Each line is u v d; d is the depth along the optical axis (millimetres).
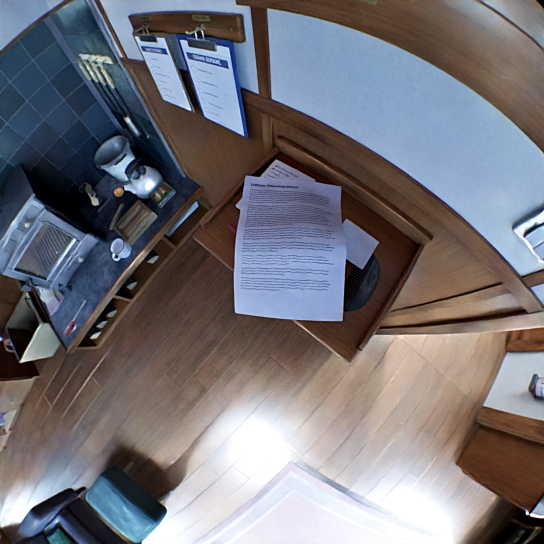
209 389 1237
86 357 1322
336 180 466
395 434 1078
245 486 1056
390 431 1088
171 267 1451
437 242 399
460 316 507
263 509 998
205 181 1132
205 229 473
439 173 287
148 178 1170
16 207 644
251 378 1242
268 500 1017
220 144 703
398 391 1152
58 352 1339
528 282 259
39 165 905
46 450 1115
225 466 1100
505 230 252
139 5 304
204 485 1065
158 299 1400
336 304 409
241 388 1230
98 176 1305
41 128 791
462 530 712
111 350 1328
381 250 436
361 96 279
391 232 445
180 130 801
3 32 271
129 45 468
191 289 1404
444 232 366
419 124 250
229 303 1366
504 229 253
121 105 900
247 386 1231
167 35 372
